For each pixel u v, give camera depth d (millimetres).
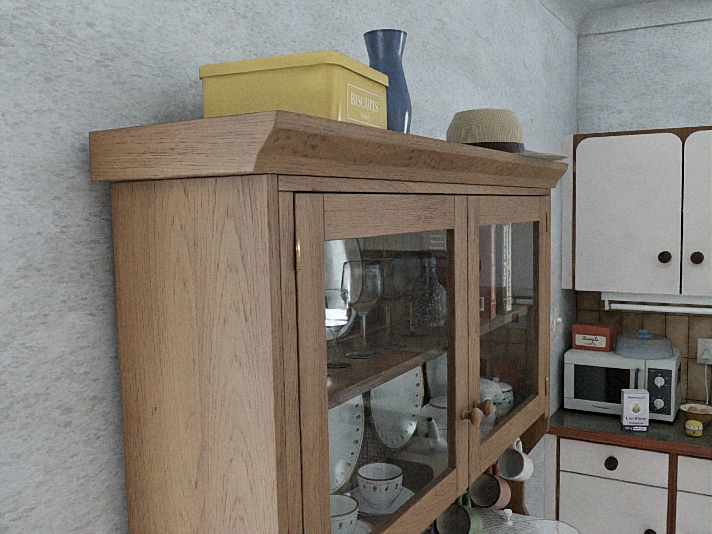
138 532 941
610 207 2953
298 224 827
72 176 883
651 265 2887
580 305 3368
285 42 1271
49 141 853
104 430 938
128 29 955
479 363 1383
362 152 913
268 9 1224
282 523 816
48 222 855
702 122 3030
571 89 3189
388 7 1615
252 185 786
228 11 1133
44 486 858
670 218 2833
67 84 873
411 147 1013
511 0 2401
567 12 3023
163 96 1015
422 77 1786
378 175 987
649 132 2863
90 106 904
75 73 883
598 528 2845
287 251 811
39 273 846
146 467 921
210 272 830
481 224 1372
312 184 853
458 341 1282
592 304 3337
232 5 1141
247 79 934
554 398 3061
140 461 926
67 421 886
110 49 929
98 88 914
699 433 2686
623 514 2787
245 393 818
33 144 834
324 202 876
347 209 925
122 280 913
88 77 900
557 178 1817
